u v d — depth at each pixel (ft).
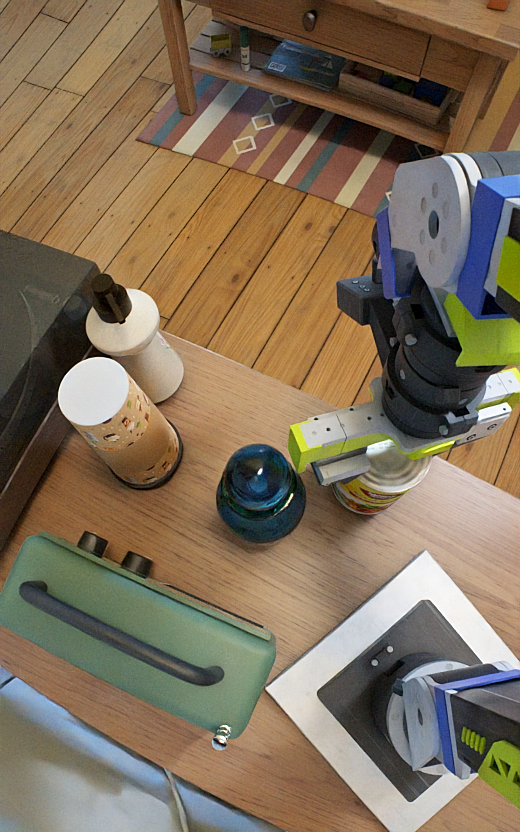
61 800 1.291
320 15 2.970
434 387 0.846
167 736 1.467
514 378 1.083
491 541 1.557
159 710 1.484
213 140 4.175
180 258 3.907
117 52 4.510
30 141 4.287
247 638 1.102
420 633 1.427
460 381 0.812
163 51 4.491
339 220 3.948
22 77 4.481
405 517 1.581
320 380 3.648
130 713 1.484
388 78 3.512
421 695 0.992
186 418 1.666
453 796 1.372
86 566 1.139
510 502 1.580
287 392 1.674
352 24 2.935
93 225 4.021
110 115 4.318
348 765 1.403
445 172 0.520
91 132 4.278
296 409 1.661
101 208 4.059
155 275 3.880
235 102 4.280
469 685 0.885
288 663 1.503
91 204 4.075
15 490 1.459
